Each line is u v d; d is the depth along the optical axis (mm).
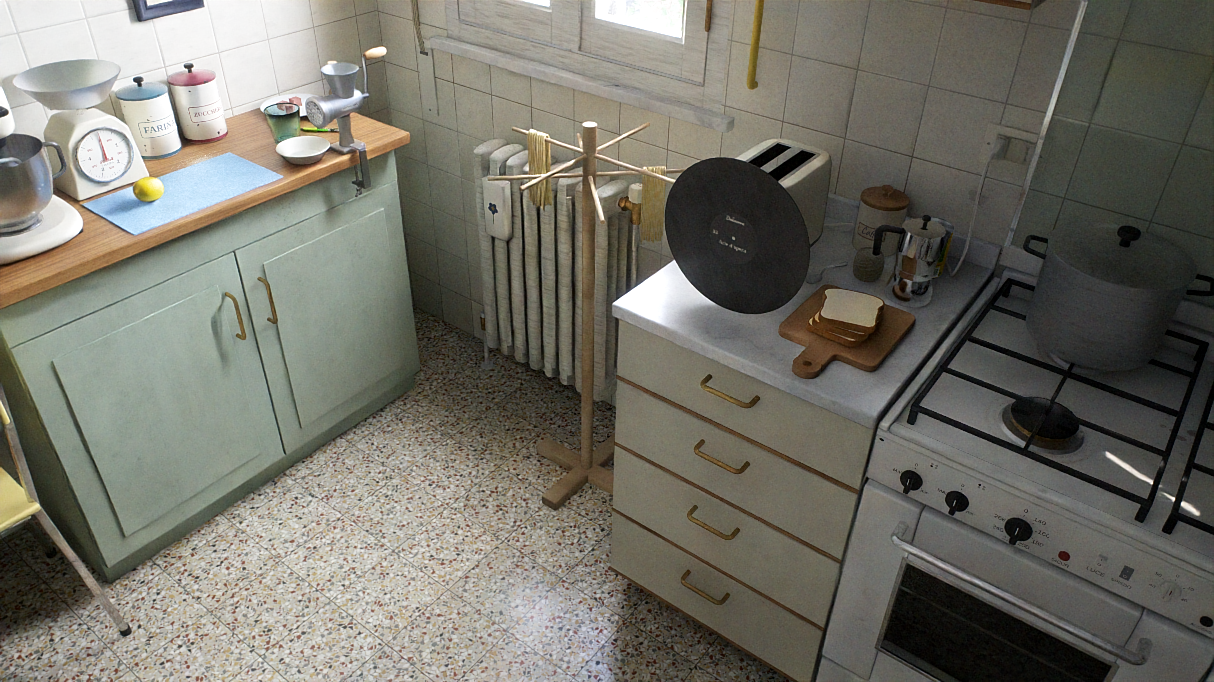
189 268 2019
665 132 2203
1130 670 1351
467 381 2894
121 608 2146
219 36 2298
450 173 2785
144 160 2163
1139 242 1503
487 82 2506
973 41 1670
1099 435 1446
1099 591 1332
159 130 2133
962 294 1745
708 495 1801
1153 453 1412
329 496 2462
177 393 2108
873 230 1825
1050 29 1582
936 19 1693
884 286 1765
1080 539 1312
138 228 1876
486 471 2554
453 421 2730
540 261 2544
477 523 2390
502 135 2565
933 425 1459
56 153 1958
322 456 2593
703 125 2083
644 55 2139
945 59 1715
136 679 1991
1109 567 1303
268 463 2426
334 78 2113
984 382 1485
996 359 1612
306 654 2051
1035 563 1375
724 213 1589
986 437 1382
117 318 1923
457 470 2555
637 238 2288
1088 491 1340
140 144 2140
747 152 1822
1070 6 1547
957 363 1600
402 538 2343
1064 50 1583
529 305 2595
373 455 2600
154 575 2229
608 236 2333
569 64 2294
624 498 1979
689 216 1643
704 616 1994
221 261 2079
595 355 2512
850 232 1947
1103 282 1432
